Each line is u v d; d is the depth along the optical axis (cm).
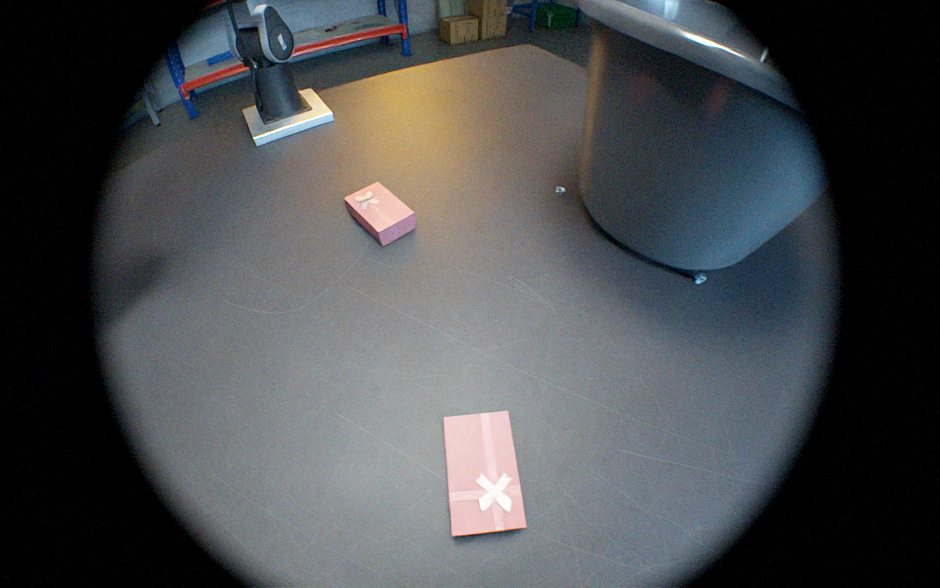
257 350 30.7
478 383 29.2
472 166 49.1
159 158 52.0
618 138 29.6
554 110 60.9
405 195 44.8
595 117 32.1
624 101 26.8
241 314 33.0
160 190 46.2
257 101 53.0
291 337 31.6
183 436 25.3
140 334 31.1
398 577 20.5
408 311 33.7
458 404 28.1
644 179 29.6
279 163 49.6
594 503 23.5
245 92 230.1
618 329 32.7
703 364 30.4
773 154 20.9
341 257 37.9
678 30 18.3
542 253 38.8
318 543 21.5
